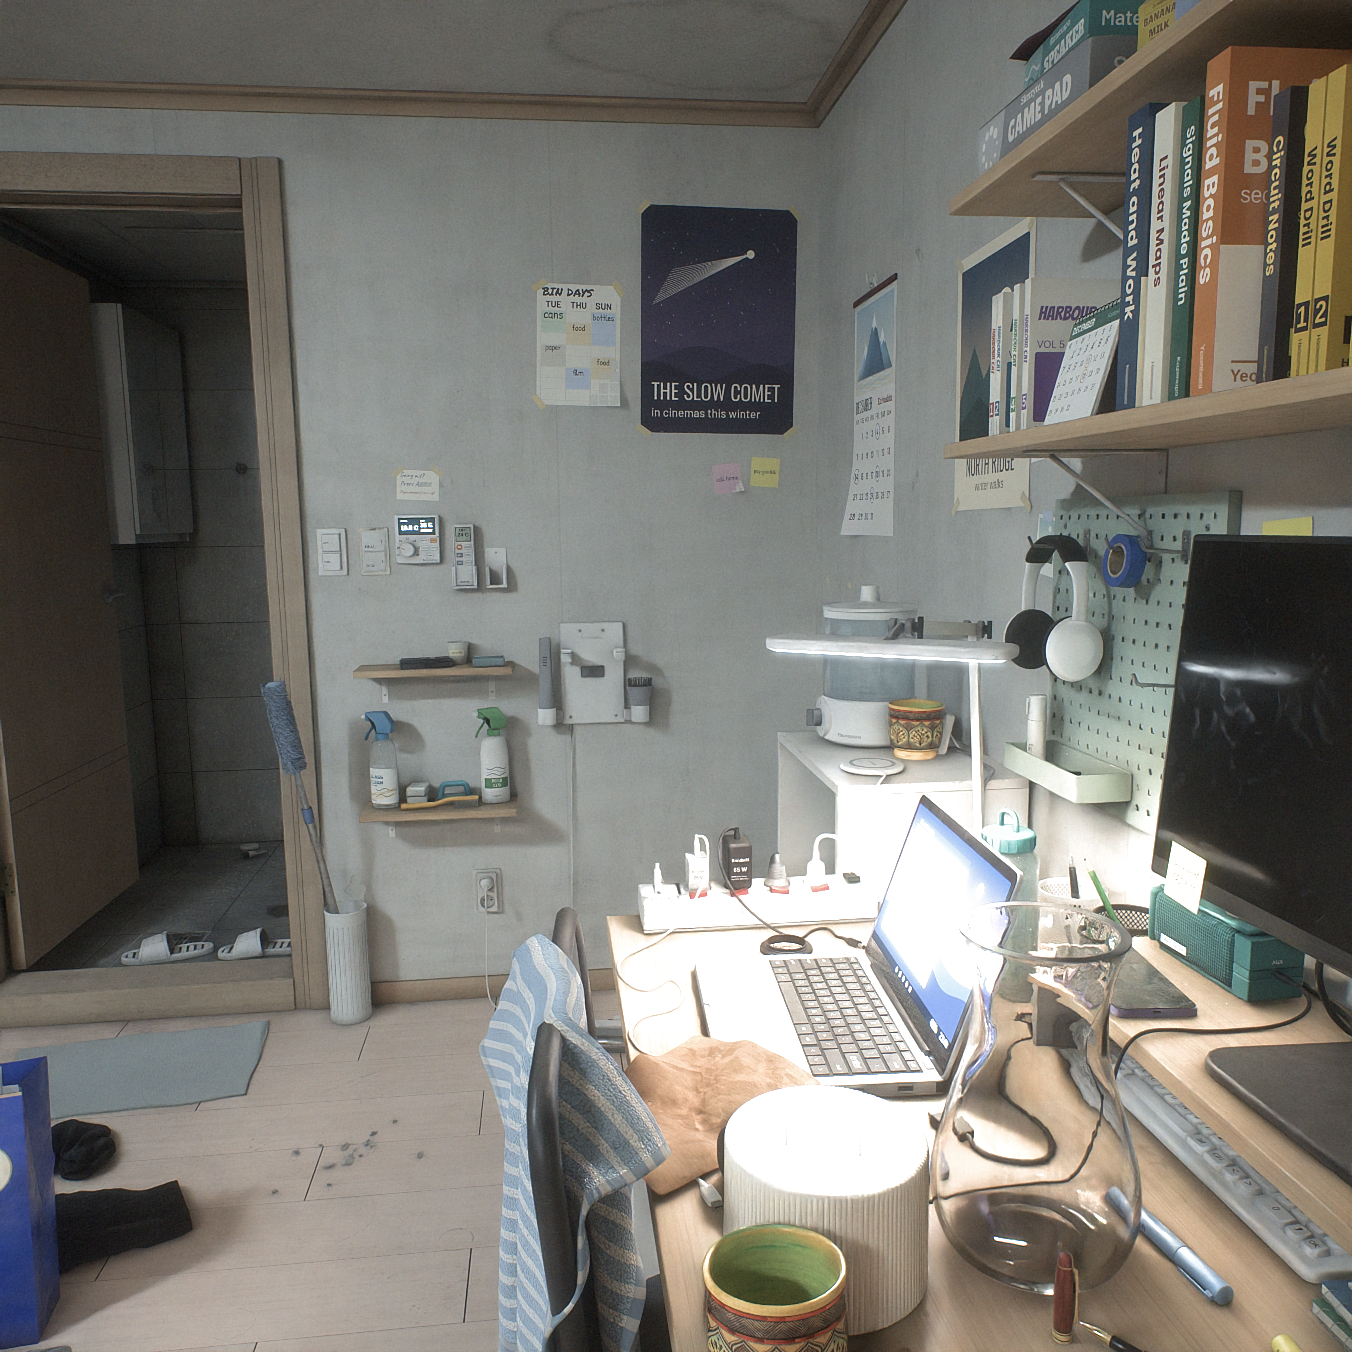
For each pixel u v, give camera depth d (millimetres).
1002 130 1244
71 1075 2575
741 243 2783
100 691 3477
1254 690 904
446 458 2774
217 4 2165
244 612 4350
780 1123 817
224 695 4386
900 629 1186
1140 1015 971
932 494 2039
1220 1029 940
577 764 2925
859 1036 1128
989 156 1279
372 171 2659
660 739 2942
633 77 2548
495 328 2744
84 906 3331
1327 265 771
